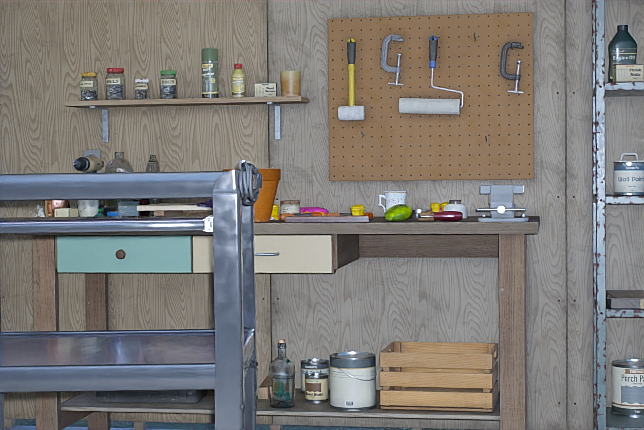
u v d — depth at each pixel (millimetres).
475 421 5028
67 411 4870
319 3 5074
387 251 5008
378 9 5035
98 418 5235
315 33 5081
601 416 4547
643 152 4883
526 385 4935
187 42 5171
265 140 5130
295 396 4900
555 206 4946
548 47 4929
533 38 4937
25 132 5301
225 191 2522
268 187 4580
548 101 4936
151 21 5193
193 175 2523
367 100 5029
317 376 4748
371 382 4616
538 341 4975
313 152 5099
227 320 2530
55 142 5281
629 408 4741
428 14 5002
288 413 4595
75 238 4637
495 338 5003
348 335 5101
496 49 4937
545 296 4964
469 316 5017
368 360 4603
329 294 5109
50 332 3085
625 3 4874
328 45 5047
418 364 4567
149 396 4793
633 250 4902
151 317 5237
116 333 3086
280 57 5108
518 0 4942
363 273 5082
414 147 5004
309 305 5124
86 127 5256
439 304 5035
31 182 2521
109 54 5228
